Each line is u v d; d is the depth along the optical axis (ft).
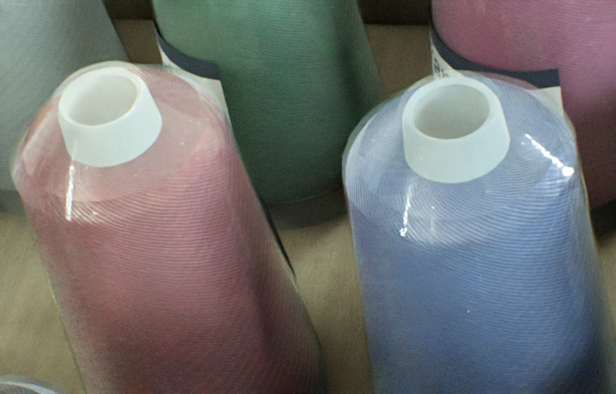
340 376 1.521
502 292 1.190
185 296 1.295
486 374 1.246
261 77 1.523
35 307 1.647
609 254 1.561
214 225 1.277
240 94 1.538
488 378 1.249
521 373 1.249
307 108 1.558
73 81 1.273
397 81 1.774
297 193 1.620
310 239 1.643
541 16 1.394
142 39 1.899
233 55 1.507
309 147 1.586
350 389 1.509
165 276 1.276
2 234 1.725
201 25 1.492
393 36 1.823
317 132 1.579
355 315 1.566
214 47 1.506
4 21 1.568
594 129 1.486
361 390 1.505
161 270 1.271
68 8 1.608
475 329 1.213
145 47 1.889
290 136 1.572
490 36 1.422
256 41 1.496
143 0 1.900
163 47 1.563
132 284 1.276
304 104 1.554
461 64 1.467
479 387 1.256
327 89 1.558
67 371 1.583
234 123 1.566
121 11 1.922
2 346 1.620
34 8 1.576
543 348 1.241
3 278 1.682
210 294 1.307
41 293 1.658
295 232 1.653
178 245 1.262
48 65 1.616
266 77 1.523
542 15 1.393
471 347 1.226
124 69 1.271
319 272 1.611
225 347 1.345
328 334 1.557
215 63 1.519
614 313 1.512
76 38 1.628
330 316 1.571
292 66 1.523
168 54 1.557
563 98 1.454
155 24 1.595
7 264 1.694
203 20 1.487
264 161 1.592
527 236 1.164
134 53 1.885
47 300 1.650
